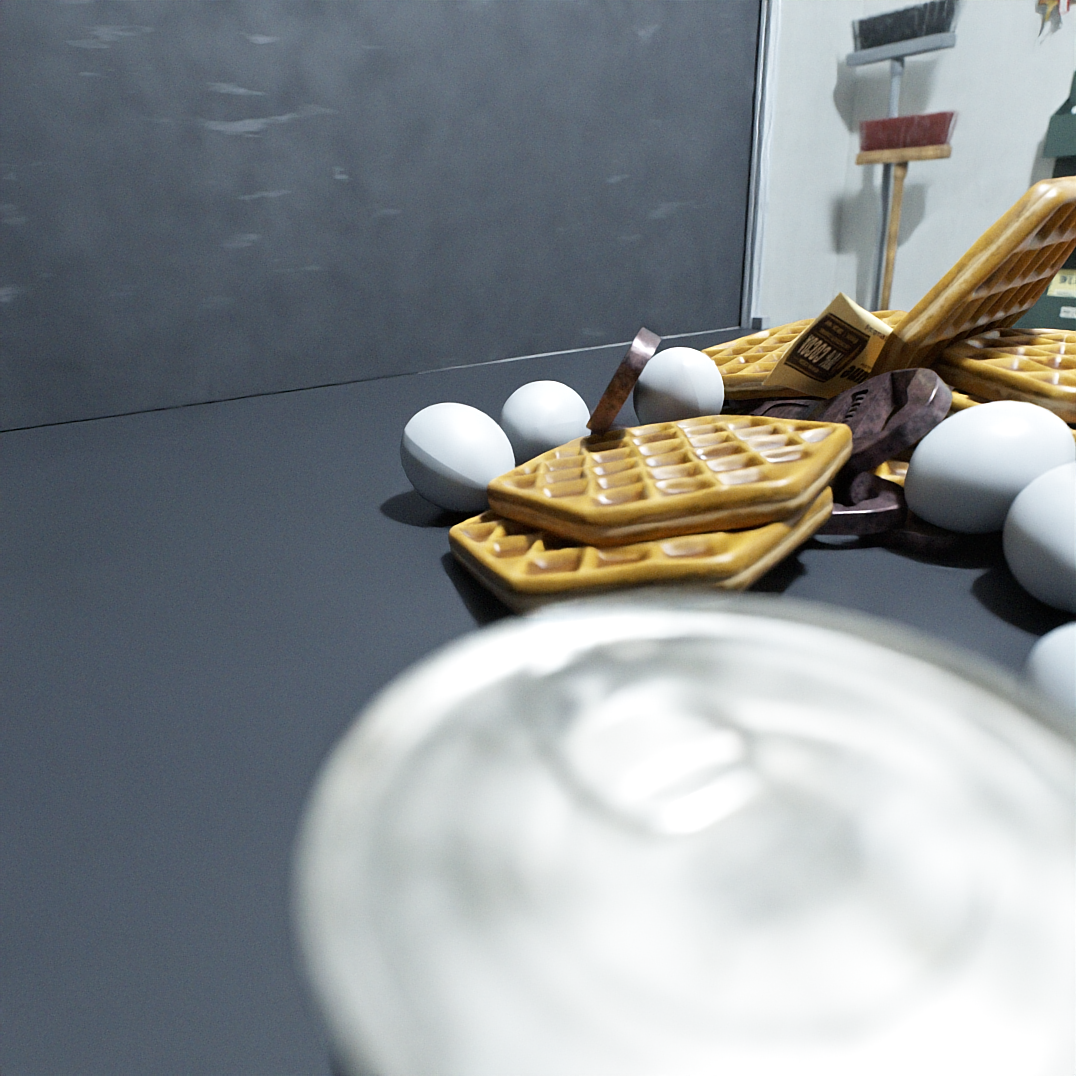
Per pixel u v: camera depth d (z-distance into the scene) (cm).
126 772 26.3
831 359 45.4
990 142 190.8
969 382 44.4
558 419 49.6
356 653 32.9
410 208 84.1
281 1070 16.9
